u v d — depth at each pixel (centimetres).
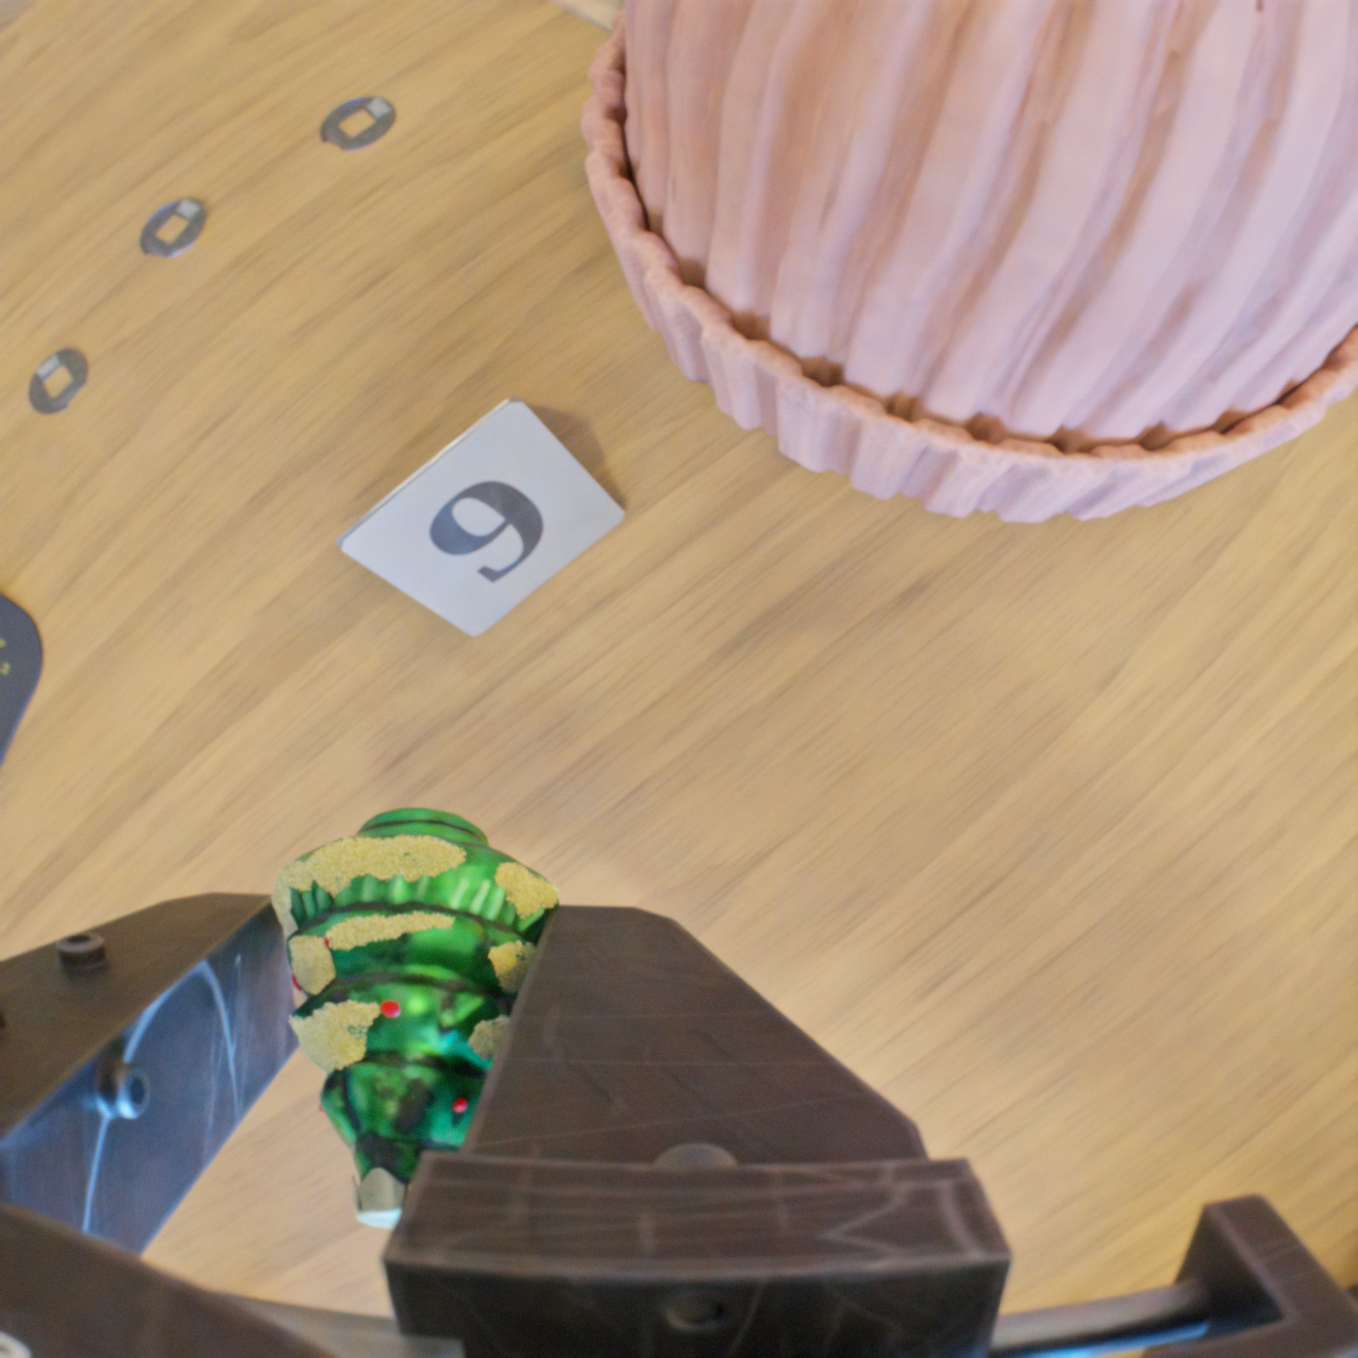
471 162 27.2
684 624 26.2
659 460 26.4
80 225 28.4
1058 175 11.3
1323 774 24.6
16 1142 6.5
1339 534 24.8
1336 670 24.7
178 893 27.1
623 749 26.2
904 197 13.4
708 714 26.1
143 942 11.1
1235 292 13.0
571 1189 5.7
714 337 20.1
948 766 25.5
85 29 29.2
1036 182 11.6
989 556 25.6
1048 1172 24.8
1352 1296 22.8
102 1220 7.5
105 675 27.5
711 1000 10.2
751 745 25.9
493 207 27.1
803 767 25.8
